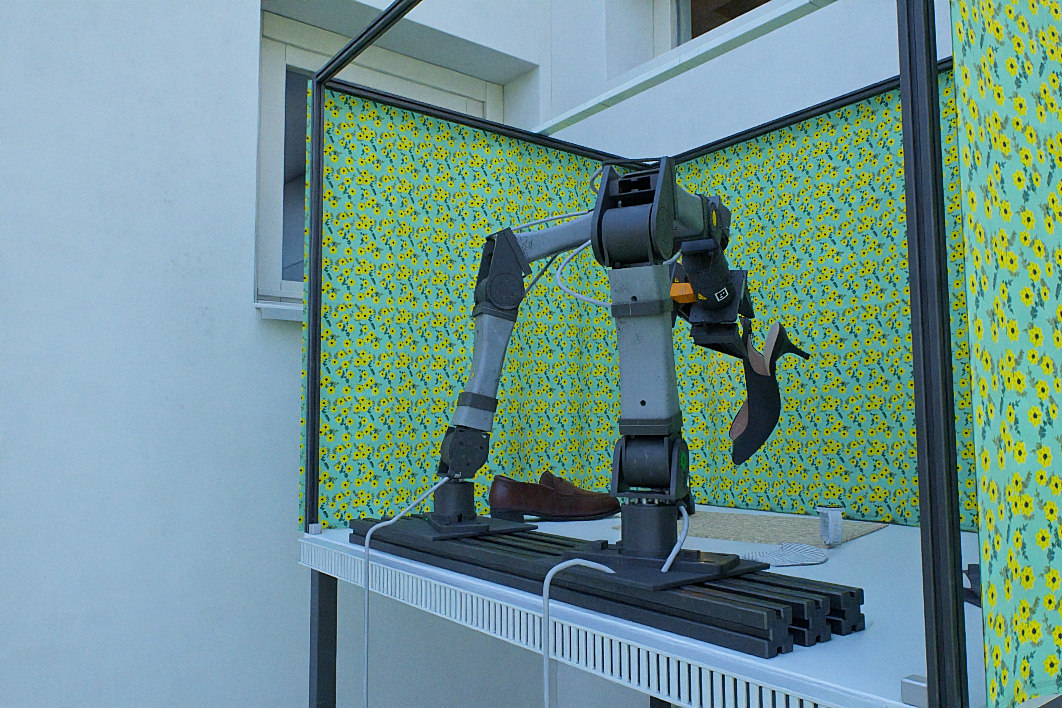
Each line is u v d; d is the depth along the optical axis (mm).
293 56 2236
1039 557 600
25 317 1616
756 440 1296
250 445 1880
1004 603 564
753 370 1277
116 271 1727
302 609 1931
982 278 576
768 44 1897
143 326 1753
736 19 1976
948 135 1517
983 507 549
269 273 2151
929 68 584
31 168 1641
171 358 1784
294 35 2225
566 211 1962
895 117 1602
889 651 705
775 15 1347
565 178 1968
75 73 1703
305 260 1551
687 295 1234
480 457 1224
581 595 875
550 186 1942
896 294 1586
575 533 1458
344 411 1568
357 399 1586
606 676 777
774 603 718
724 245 1197
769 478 1812
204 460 1813
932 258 571
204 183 1855
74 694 1625
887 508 1597
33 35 1659
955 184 1502
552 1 2570
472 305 1780
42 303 1637
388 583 1149
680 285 1249
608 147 2327
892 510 1588
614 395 2012
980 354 564
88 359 1682
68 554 1635
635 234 865
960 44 577
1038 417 612
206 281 1843
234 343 1873
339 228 1589
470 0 2372
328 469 1544
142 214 1767
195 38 1865
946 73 1524
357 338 1595
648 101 2206
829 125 1728
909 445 1549
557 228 1307
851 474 1657
